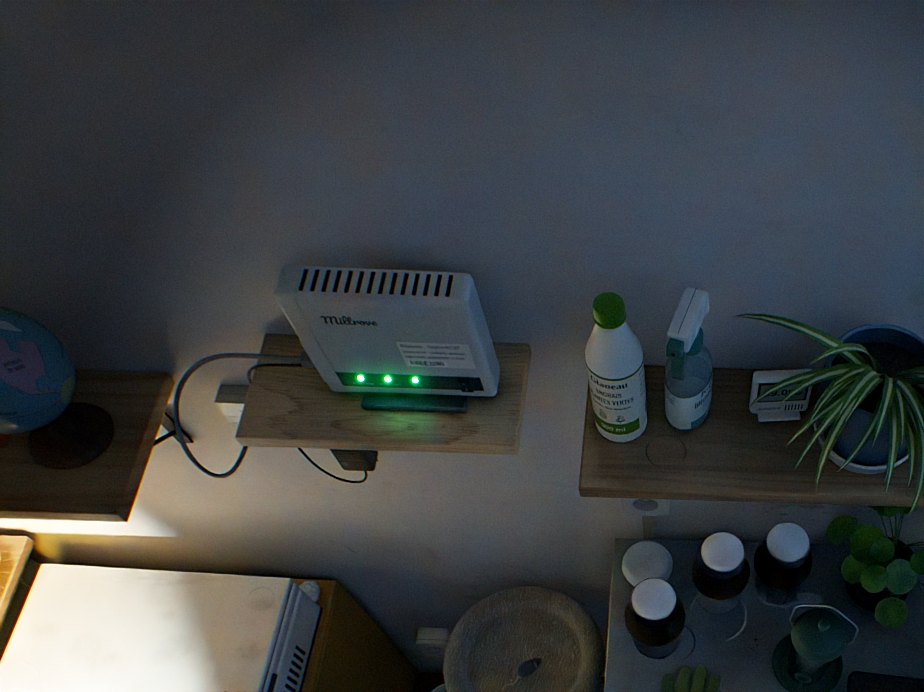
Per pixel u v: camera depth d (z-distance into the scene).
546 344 1.021
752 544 1.448
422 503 1.380
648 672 1.345
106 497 0.994
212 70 0.708
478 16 0.666
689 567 1.424
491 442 0.958
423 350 0.892
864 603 1.394
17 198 0.829
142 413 1.044
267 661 1.379
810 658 1.214
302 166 0.793
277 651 1.407
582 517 1.420
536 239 0.872
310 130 0.759
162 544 1.526
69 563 1.603
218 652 1.379
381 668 1.843
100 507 0.989
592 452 0.994
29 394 0.885
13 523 1.456
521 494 1.351
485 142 0.768
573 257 0.894
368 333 0.869
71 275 0.923
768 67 0.702
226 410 1.099
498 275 0.918
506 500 1.369
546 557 1.563
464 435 0.960
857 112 0.738
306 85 0.719
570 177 0.802
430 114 0.743
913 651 1.381
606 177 0.802
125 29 0.677
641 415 0.972
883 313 0.967
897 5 0.655
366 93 0.726
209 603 1.413
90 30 0.678
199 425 1.182
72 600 1.404
